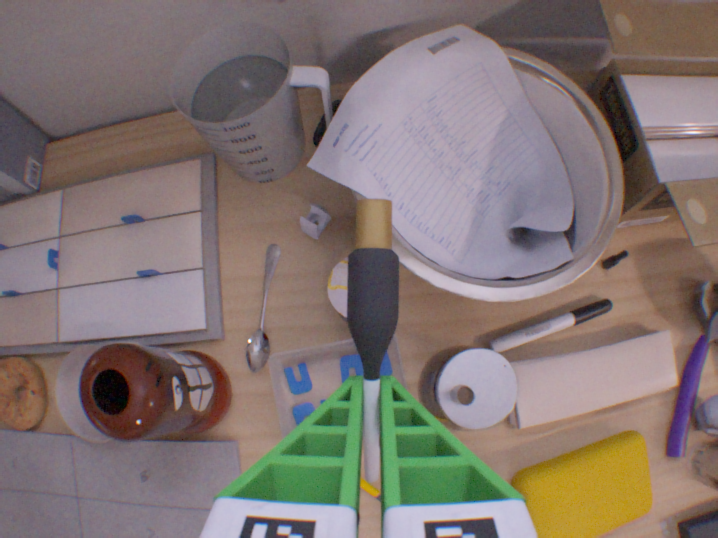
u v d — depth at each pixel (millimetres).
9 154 470
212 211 500
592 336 458
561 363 428
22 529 418
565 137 429
